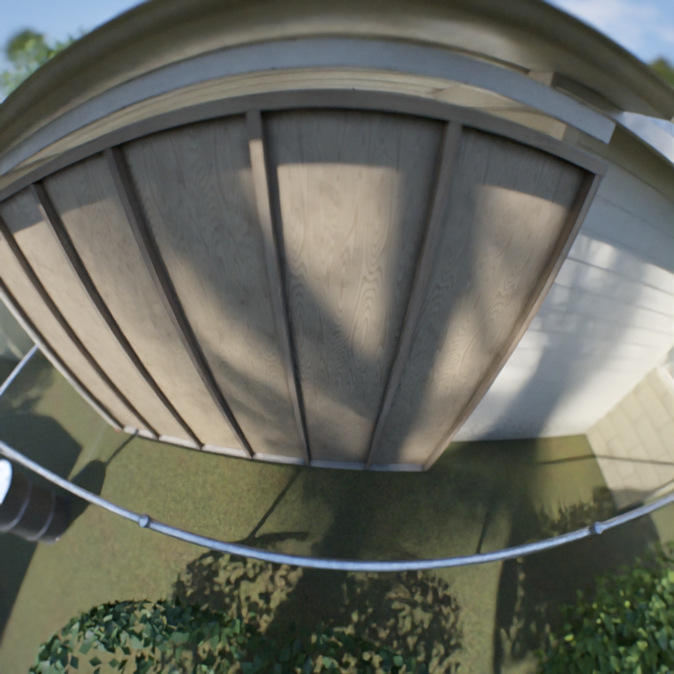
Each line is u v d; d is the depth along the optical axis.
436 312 0.964
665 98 0.210
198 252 0.843
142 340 1.202
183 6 0.261
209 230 0.785
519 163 0.559
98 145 0.516
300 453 2.013
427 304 0.942
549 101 0.391
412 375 1.237
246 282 0.929
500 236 0.721
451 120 0.493
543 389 1.636
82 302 1.026
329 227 0.770
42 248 0.788
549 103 0.394
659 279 0.859
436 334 1.042
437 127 0.543
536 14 0.226
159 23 0.274
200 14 0.279
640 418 1.469
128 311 1.059
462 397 1.346
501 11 0.244
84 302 1.026
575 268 0.960
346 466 2.087
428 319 0.991
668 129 0.318
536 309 0.844
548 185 0.577
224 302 1.000
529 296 0.859
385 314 0.992
